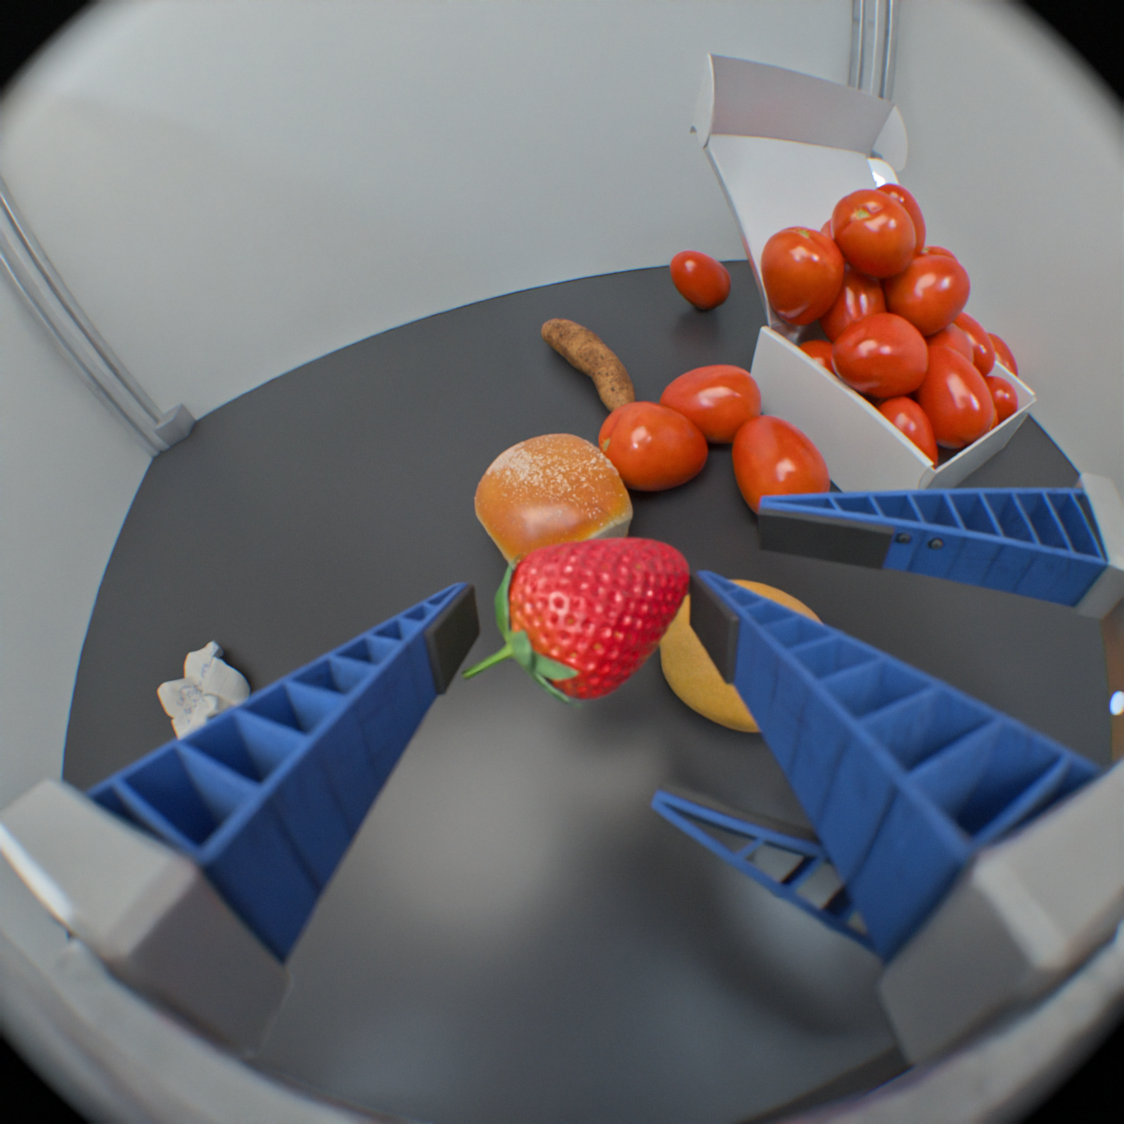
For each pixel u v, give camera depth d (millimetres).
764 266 196
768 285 204
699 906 139
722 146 188
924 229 183
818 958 113
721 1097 81
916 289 168
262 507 304
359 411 350
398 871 160
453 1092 94
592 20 184
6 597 175
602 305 393
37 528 221
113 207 179
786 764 50
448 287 413
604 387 283
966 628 176
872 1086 61
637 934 136
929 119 180
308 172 257
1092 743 113
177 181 200
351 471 306
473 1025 117
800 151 196
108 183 156
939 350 171
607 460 213
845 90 140
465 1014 120
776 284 196
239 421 395
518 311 408
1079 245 115
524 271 419
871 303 192
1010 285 215
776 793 159
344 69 182
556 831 165
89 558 290
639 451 212
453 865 161
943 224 256
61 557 251
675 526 240
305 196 277
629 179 342
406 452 307
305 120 212
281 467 328
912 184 261
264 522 294
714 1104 79
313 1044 104
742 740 175
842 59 190
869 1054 74
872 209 139
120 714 217
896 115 152
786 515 86
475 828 170
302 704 54
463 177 311
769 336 234
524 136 286
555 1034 112
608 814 167
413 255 370
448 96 235
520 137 286
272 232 294
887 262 154
